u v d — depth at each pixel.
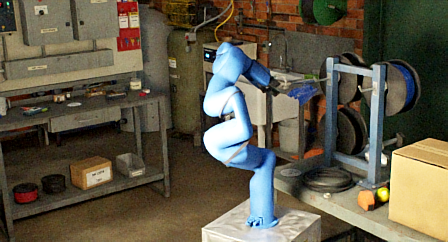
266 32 5.192
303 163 2.776
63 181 4.185
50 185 4.124
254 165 2.072
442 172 1.930
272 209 2.216
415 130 4.211
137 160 4.541
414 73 2.360
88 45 4.347
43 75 4.193
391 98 2.374
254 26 5.286
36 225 4.135
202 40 5.480
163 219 4.161
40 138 5.840
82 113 3.946
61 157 5.574
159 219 4.163
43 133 6.309
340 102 2.624
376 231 2.146
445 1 3.806
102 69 4.457
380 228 2.126
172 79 5.664
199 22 5.428
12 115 3.856
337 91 2.606
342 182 2.410
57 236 3.956
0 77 4.017
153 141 5.971
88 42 4.342
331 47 4.541
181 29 5.639
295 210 2.352
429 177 1.977
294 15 4.787
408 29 4.092
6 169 5.296
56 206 4.007
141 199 4.524
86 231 4.015
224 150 1.947
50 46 4.177
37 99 4.194
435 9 3.880
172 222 4.108
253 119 4.629
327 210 2.353
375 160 2.448
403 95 2.320
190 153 5.561
